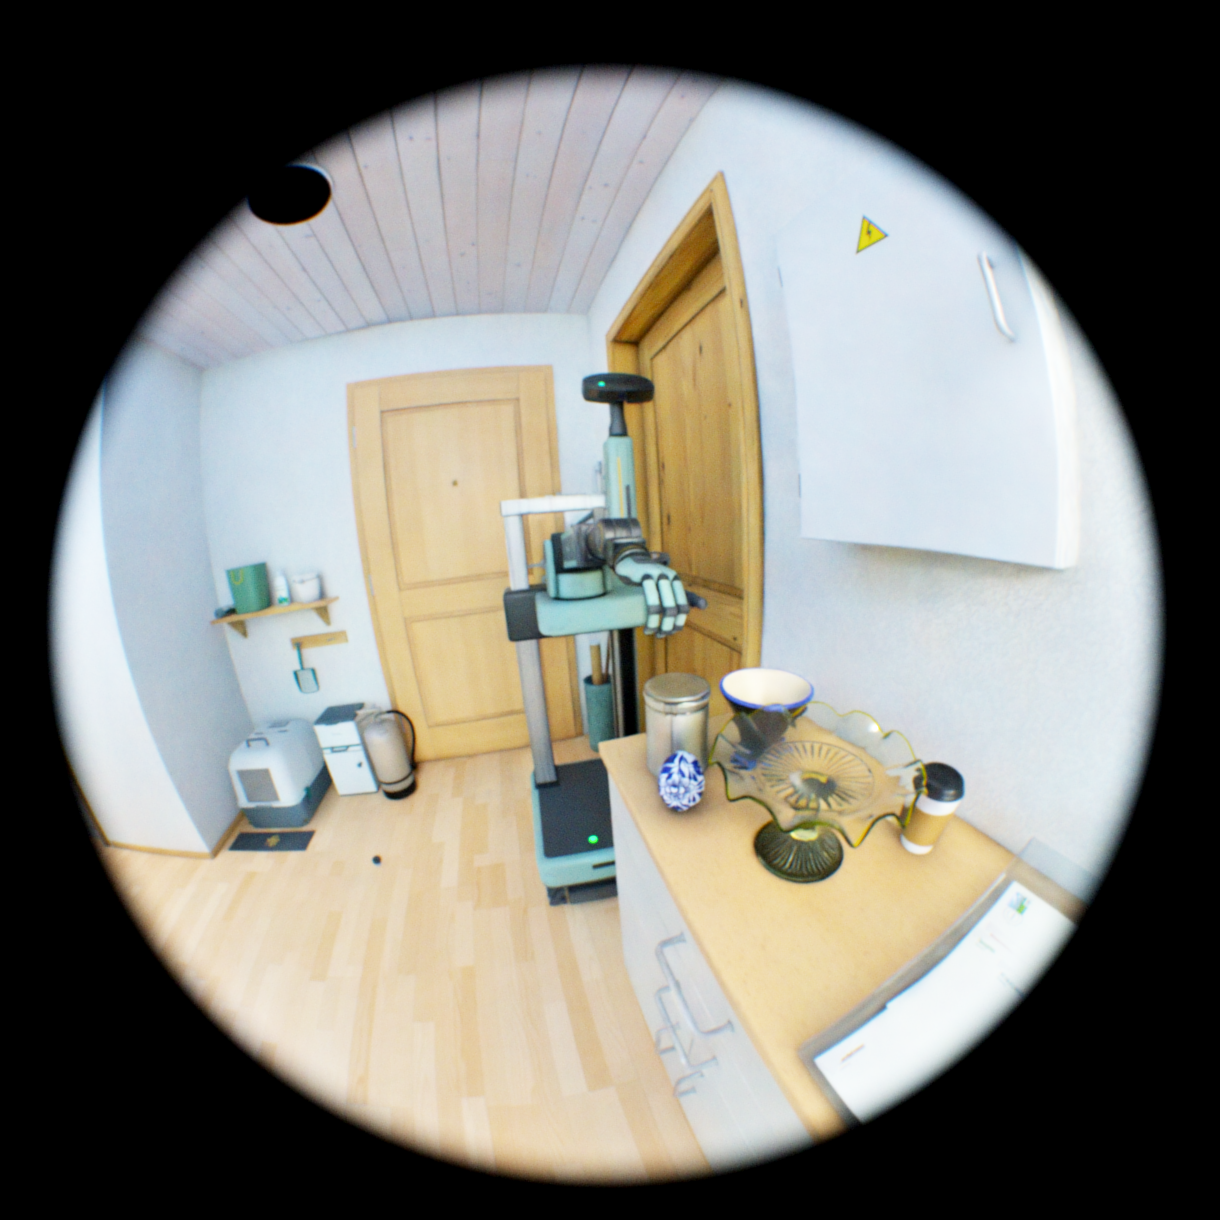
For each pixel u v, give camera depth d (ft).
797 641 2.384
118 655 2.849
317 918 3.317
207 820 3.896
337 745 5.508
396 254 3.343
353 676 6.187
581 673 7.327
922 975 0.703
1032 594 0.965
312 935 3.069
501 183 2.543
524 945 3.346
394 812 5.409
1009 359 0.659
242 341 3.865
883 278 0.959
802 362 1.510
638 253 3.486
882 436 1.221
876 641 1.767
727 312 2.890
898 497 1.217
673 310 3.747
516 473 6.106
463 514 6.034
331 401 5.055
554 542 3.399
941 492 1.038
